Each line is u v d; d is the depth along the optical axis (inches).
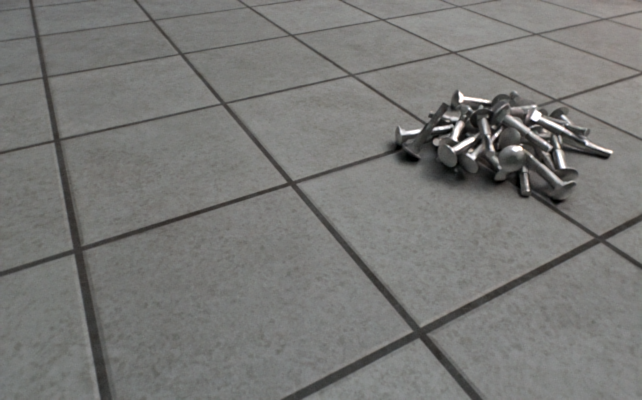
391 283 13.57
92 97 23.34
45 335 12.02
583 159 19.09
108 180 17.59
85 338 11.96
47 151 19.21
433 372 11.28
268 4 37.33
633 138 20.51
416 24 33.46
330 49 29.18
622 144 20.09
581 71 26.65
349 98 23.52
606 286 13.55
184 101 23.08
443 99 23.53
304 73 26.06
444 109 18.11
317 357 11.58
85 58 27.58
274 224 15.64
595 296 13.24
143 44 29.60
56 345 11.78
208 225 15.56
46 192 16.95
